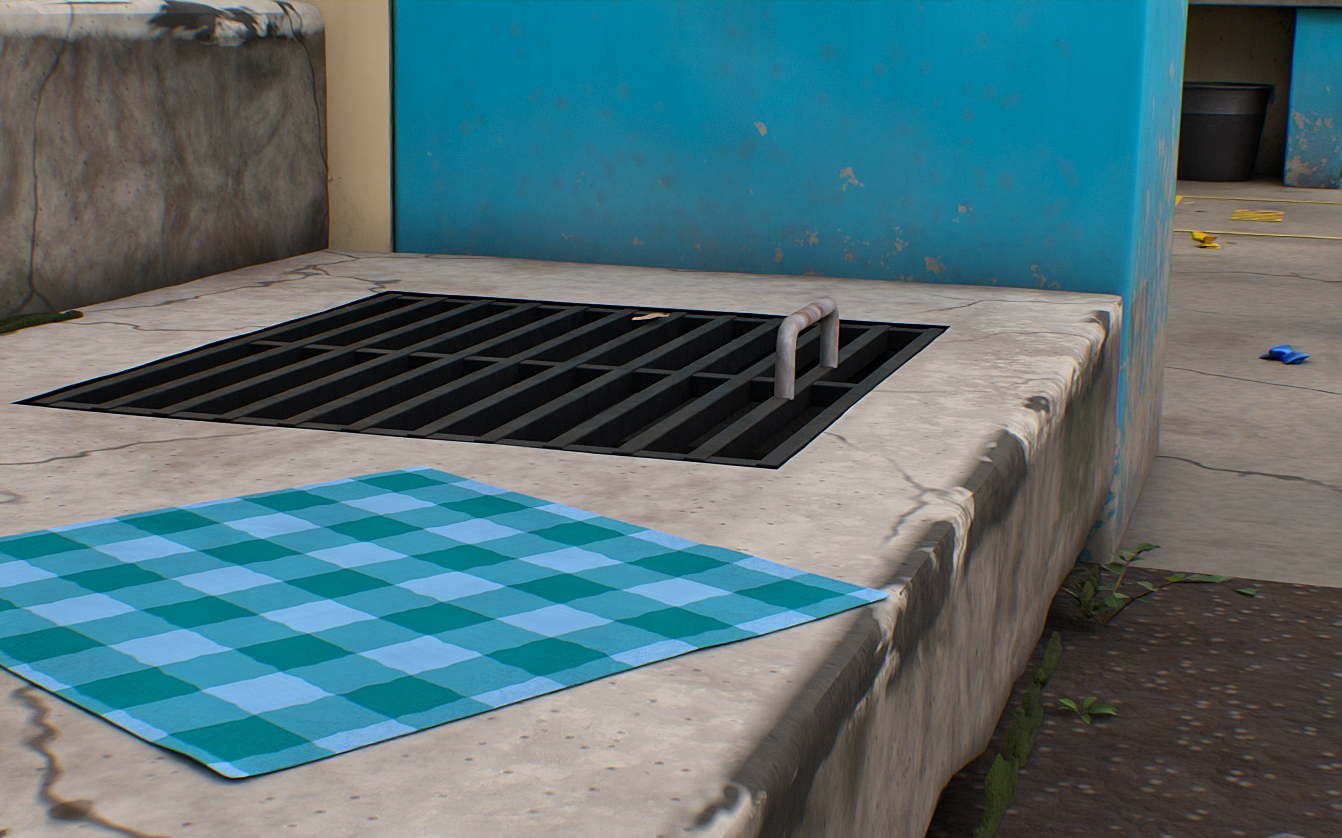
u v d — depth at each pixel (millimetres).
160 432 956
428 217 1613
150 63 1374
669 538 780
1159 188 1674
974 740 908
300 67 1577
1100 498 1397
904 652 731
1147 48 1465
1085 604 1304
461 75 1584
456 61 1583
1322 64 4649
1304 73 4664
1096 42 1440
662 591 708
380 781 537
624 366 1150
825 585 719
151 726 568
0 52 1220
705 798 528
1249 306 2825
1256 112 4793
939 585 792
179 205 1422
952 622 823
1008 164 1473
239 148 1495
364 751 558
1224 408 2105
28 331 1224
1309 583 1470
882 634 685
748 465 918
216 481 861
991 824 940
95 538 762
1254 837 1013
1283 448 1918
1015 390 1091
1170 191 1798
